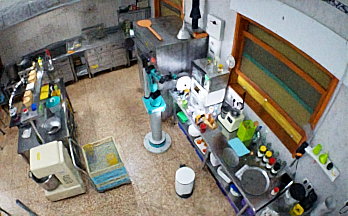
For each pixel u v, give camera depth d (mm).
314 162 1758
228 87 3167
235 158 2500
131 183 3132
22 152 2422
